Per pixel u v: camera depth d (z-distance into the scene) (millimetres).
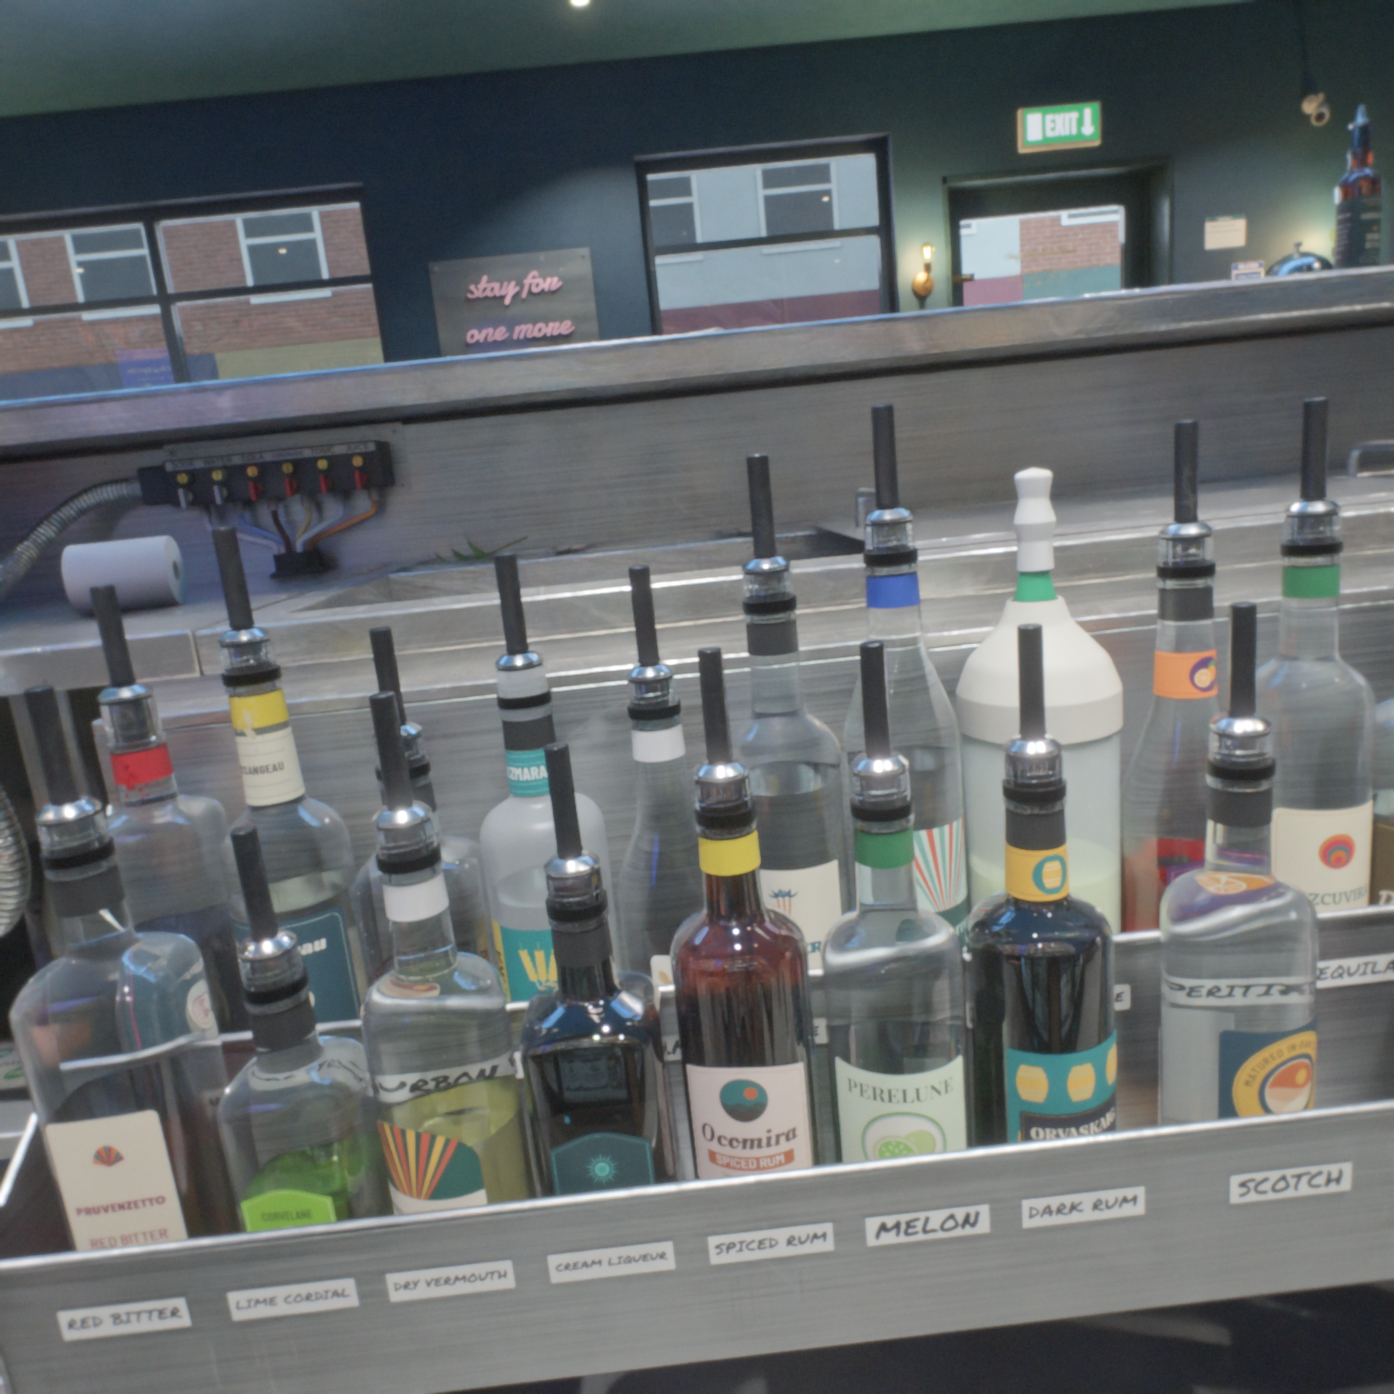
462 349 4654
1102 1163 508
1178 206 4653
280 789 585
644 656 587
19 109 4319
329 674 685
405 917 502
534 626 680
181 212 4573
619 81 4445
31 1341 503
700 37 4287
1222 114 4578
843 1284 517
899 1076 507
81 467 1159
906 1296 520
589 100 4456
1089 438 1200
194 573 1189
